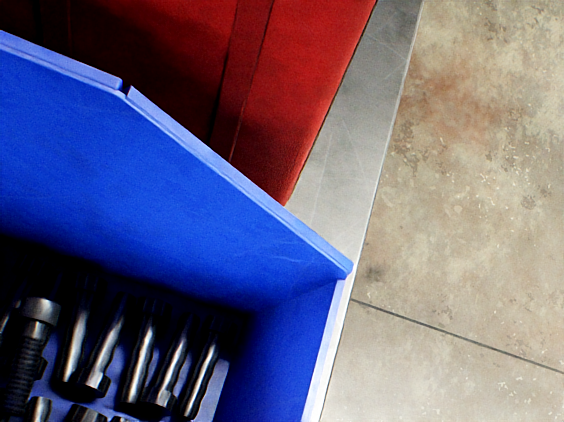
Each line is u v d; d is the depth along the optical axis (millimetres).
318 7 267
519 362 1584
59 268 350
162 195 282
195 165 260
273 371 332
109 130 250
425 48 1731
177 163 261
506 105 1781
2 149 272
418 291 1534
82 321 336
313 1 265
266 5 268
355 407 1405
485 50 1805
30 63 225
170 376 344
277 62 296
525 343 1604
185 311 368
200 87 316
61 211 308
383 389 1439
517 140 1763
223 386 364
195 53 297
